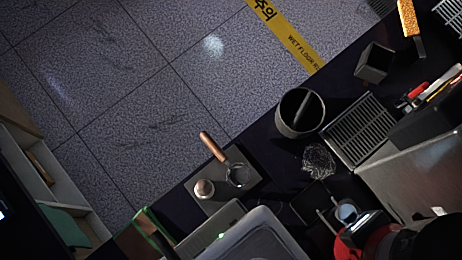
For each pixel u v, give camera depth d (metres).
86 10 2.306
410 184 0.950
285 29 2.305
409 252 0.661
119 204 2.085
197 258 0.733
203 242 1.113
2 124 1.671
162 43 2.273
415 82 1.299
